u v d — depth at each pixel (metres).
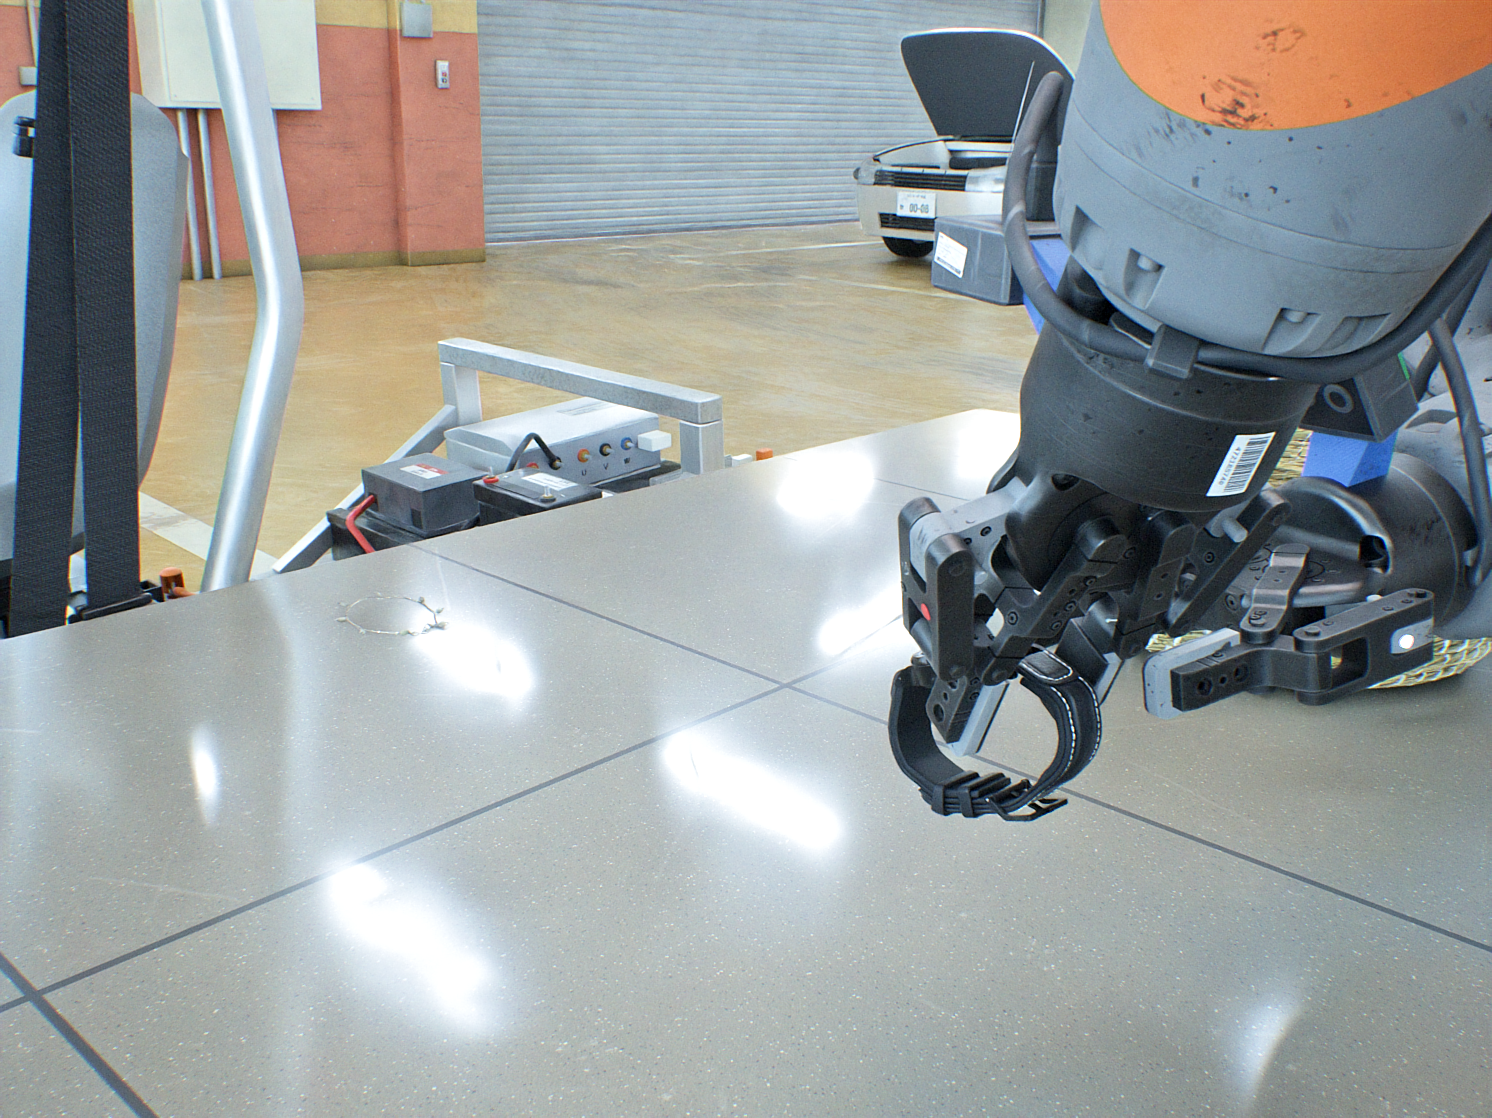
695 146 12.412
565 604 0.961
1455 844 0.665
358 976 0.547
